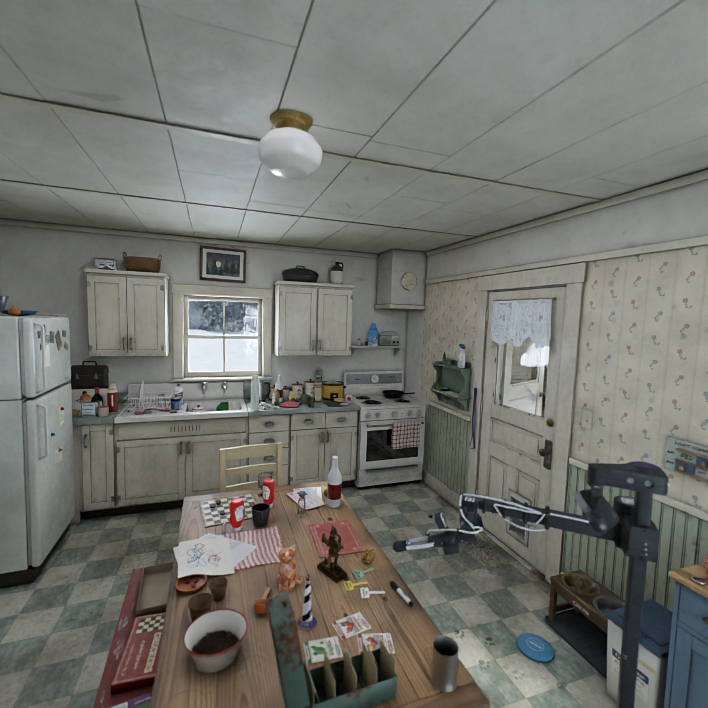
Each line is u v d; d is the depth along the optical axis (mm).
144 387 3891
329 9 1004
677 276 2069
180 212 3071
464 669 1243
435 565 2991
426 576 2860
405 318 4916
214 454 3735
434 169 2037
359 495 4121
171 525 3439
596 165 1929
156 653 1584
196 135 1740
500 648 2258
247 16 1037
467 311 3755
